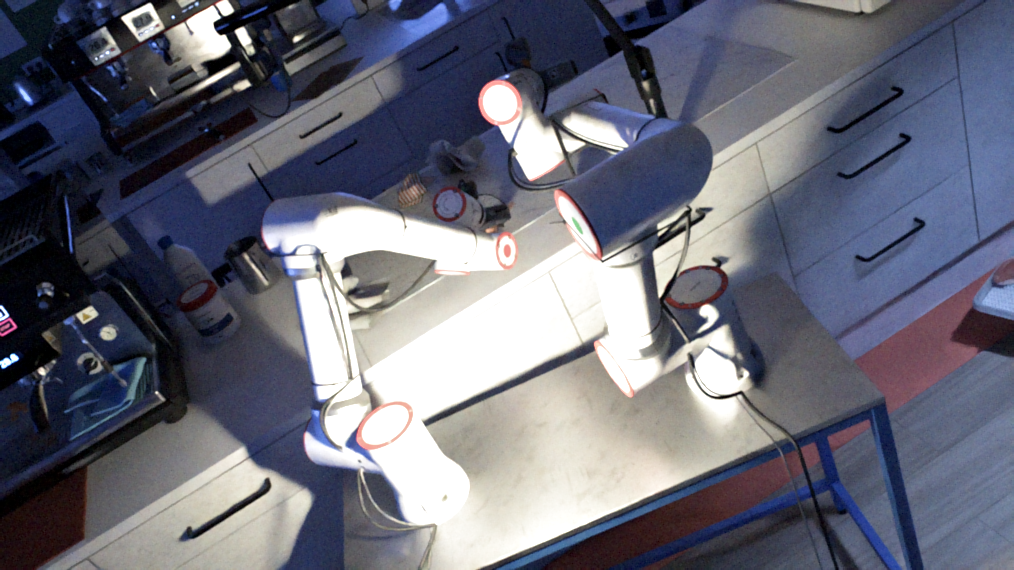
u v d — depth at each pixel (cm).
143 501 191.1
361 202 154.3
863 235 236.4
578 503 154.8
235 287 258.0
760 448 148.2
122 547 191.6
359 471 163.8
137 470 201.8
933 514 212.8
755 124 210.2
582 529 151.6
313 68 413.4
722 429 154.7
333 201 153.7
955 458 222.1
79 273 188.0
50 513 201.9
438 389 205.5
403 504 164.9
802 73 220.2
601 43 414.2
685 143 118.6
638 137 131.3
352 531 172.7
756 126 209.3
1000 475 213.8
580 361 184.8
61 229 195.0
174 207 372.1
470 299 201.0
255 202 384.0
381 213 155.1
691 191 119.1
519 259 205.9
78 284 188.7
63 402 213.0
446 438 183.0
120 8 384.9
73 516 196.8
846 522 220.4
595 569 239.7
